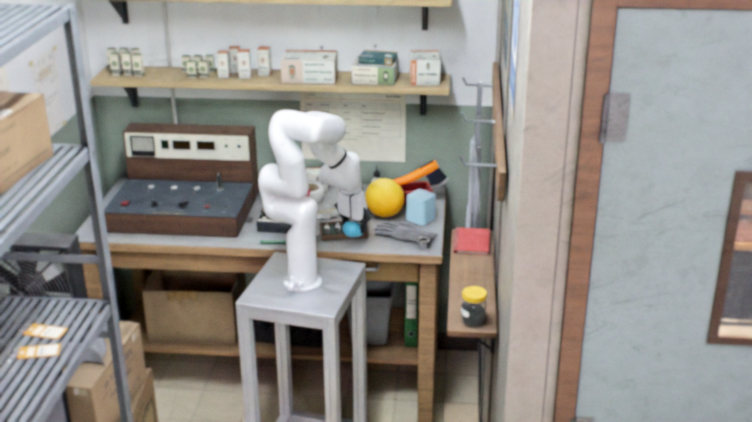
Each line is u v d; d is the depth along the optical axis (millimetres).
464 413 3934
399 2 3442
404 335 4016
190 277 4152
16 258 2667
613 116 1921
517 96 2162
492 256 2952
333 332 3091
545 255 2073
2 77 3153
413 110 3866
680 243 2030
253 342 3227
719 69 1864
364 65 3642
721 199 1979
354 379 3550
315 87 3648
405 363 3861
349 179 3216
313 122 2928
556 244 2060
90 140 2466
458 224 4067
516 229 2054
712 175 1958
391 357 3874
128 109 3970
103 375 3246
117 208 3614
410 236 3552
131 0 3523
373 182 3703
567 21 1853
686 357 2148
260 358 4285
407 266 3533
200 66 3721
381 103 3862
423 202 3636
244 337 3202
